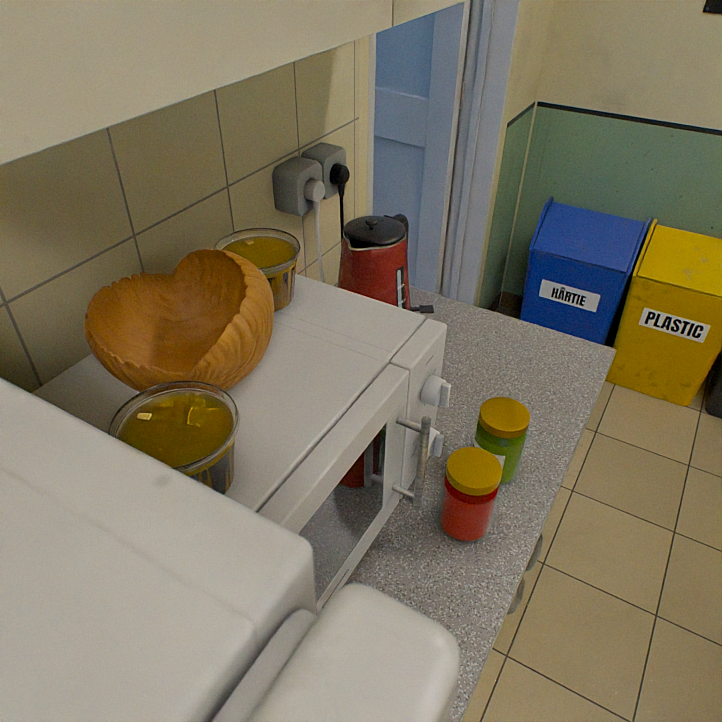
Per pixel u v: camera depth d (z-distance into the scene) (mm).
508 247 2760
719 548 1905
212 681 189
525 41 2036
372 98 1294
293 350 757
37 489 245
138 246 856
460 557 839
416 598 791
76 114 351
